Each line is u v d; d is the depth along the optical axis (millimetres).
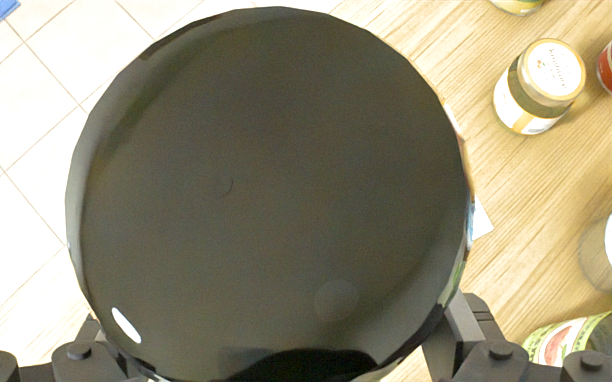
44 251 1559
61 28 1712
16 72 1676
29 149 1625
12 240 1562
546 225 692
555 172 707
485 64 737
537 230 690
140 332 158
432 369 167
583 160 712
